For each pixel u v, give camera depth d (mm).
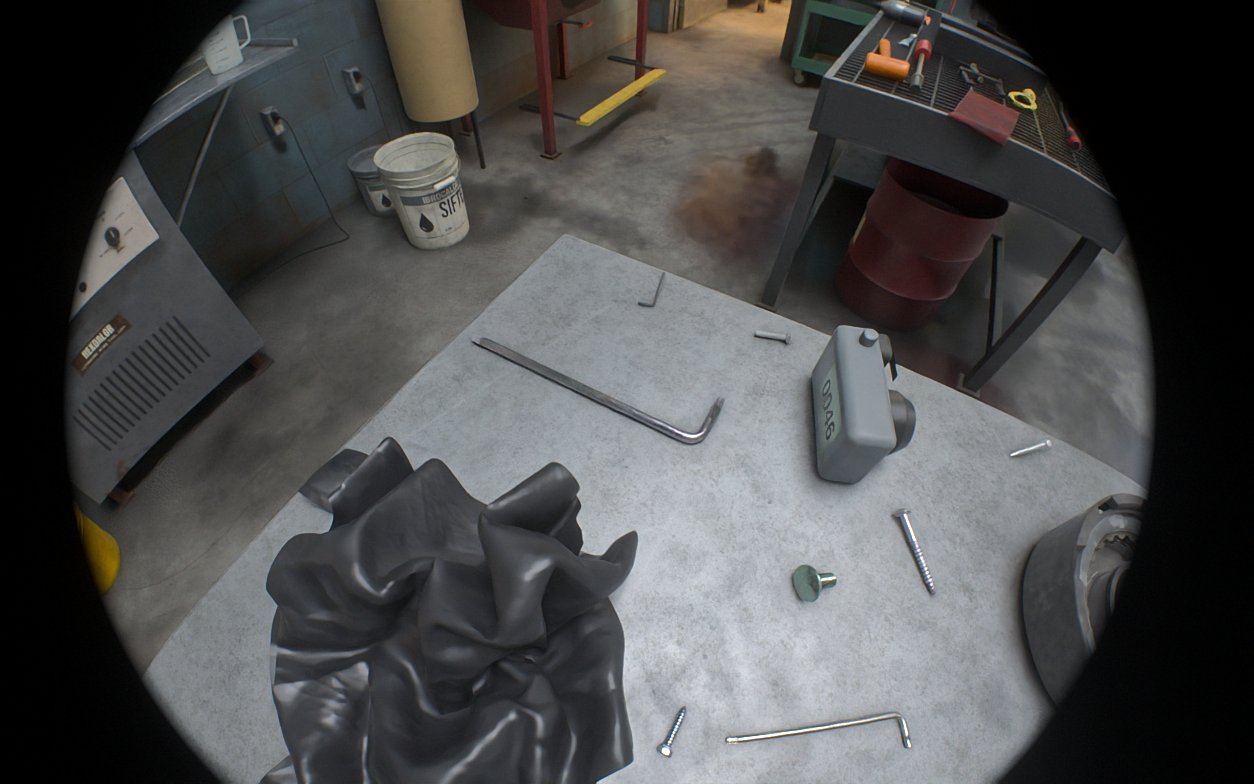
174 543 1192
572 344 425
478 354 418
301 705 242
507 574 219
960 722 252
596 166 2289
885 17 1528
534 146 2411
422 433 371
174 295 1162
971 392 1495
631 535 284
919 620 290
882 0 2649
